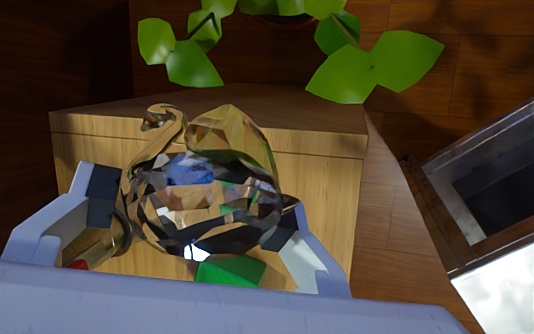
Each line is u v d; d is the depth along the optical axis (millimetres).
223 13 426
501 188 670
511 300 407
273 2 502
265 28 938
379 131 937
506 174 667
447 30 836
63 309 86
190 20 438
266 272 371
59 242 104
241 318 101
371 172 972
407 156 926
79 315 87
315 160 326
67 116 380
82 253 280
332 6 367
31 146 478
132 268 414
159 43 369
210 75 374
